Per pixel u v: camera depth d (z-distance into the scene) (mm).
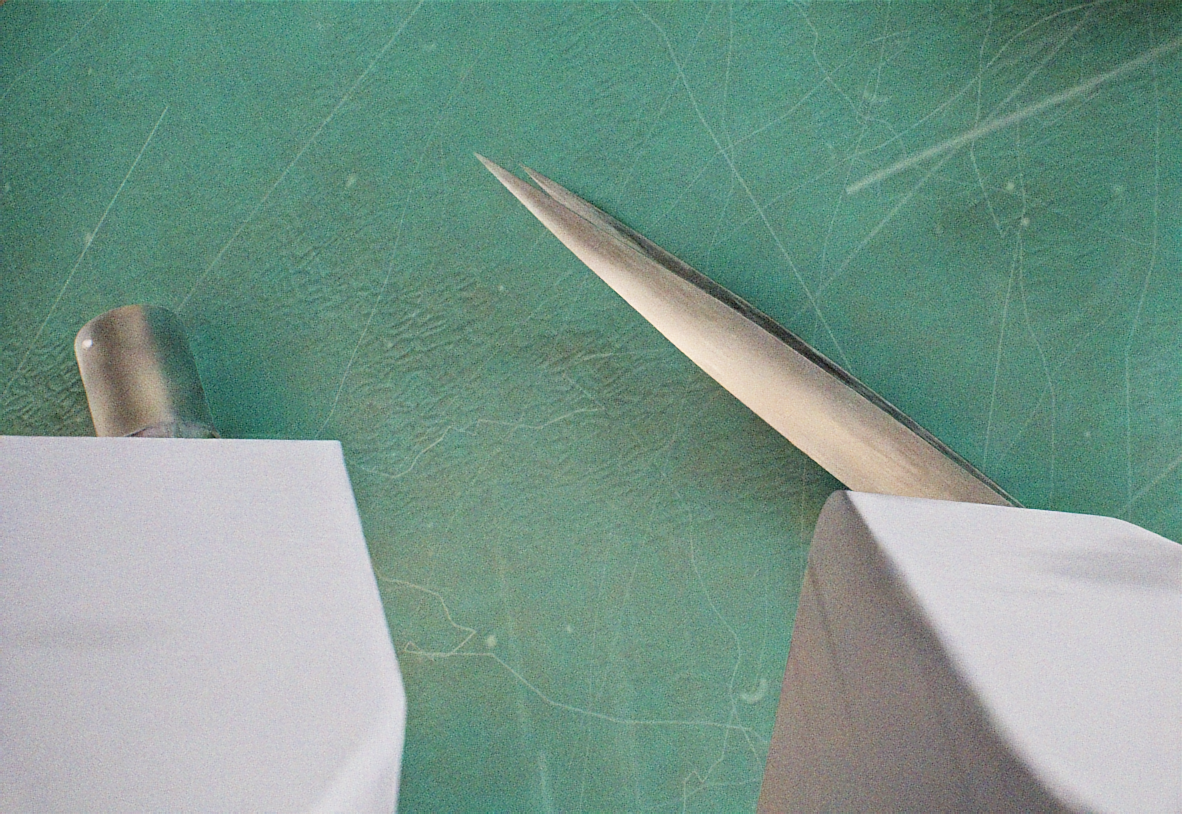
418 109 224
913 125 183
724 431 194
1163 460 166
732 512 193
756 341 182
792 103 192
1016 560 55
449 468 217
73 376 260
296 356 233
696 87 199
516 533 210
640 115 204
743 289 194
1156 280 167
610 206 205
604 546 202
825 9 190
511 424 211
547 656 206
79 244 261
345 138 231
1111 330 169
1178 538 164
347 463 227
